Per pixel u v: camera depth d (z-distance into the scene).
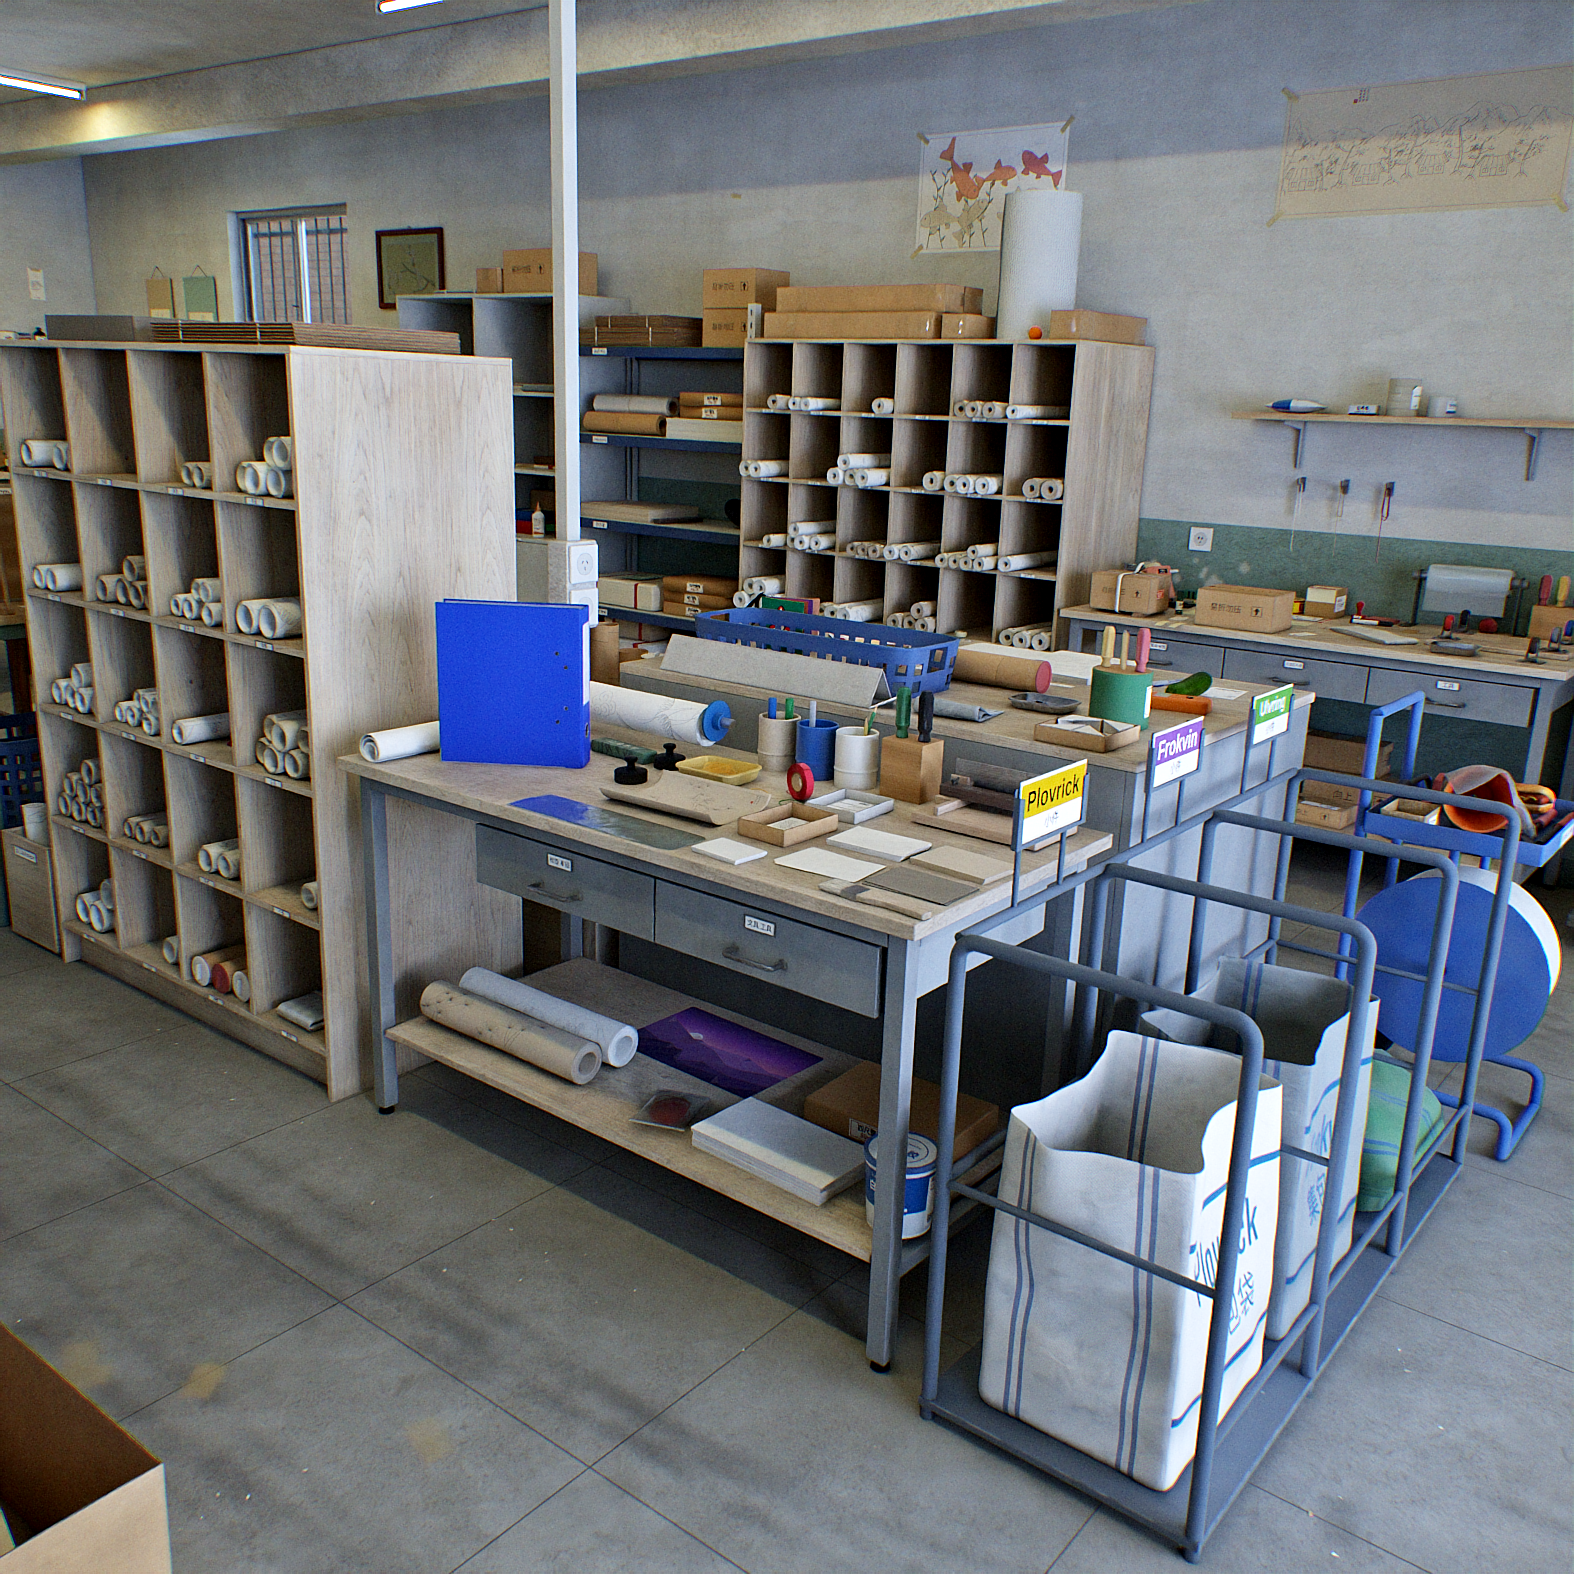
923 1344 2.384
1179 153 5.174
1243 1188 1.811
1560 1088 3.388
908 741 2.679
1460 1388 2.332
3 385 3.418
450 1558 1.924
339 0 5.809
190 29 6.414
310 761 2.920
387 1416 2.180
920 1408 2.215
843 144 6.020
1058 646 5.201
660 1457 2.114
